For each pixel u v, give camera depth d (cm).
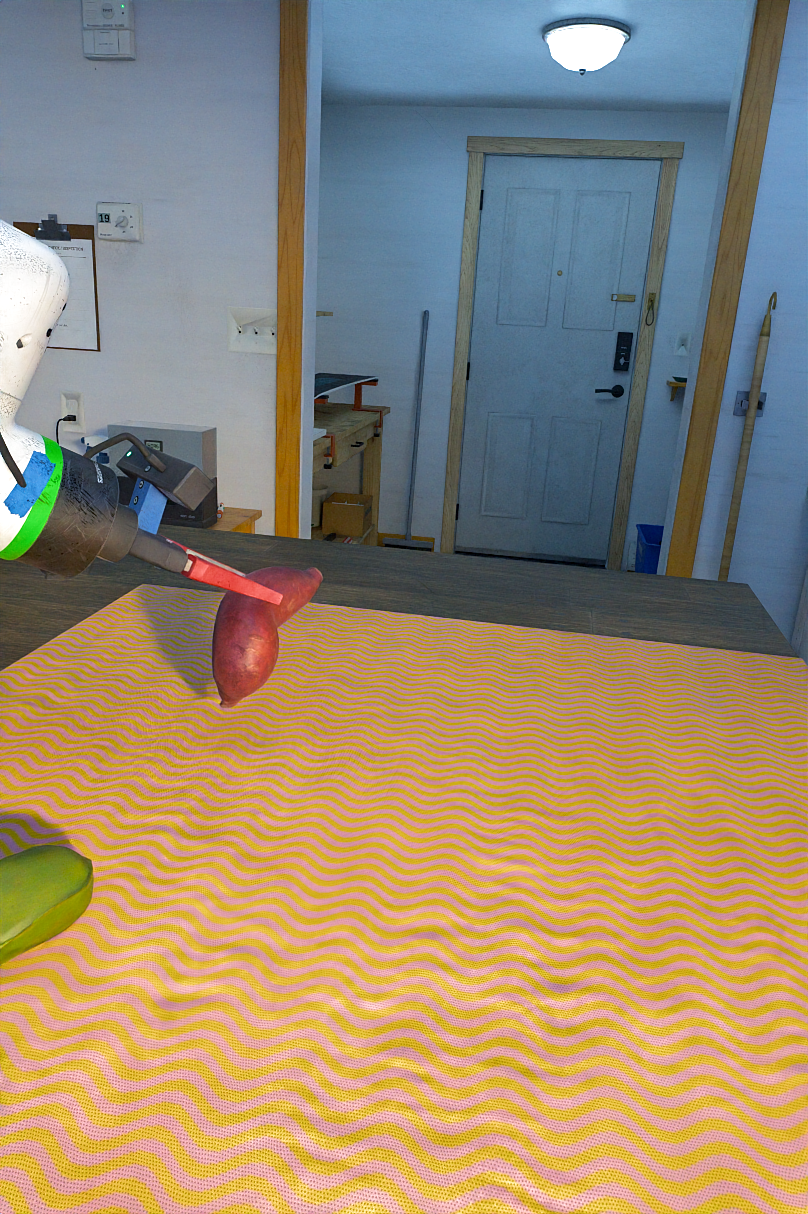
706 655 115.9
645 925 62.8
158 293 228.5
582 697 100.6
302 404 231.4
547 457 455.8
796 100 191.5
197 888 64.0
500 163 416.7
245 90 209.8
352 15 293.2
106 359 236.5
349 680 101.5
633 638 121.0
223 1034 51.3
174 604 123.6
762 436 214.1
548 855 70.4
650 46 307.4
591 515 461.2
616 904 64.9
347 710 93.9
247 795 76.5
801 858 71.9
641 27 288.5
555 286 429.5
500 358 444.4
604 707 98.3
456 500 469.2
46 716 88.7
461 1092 48.4
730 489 219.3
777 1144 46.4
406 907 63.2
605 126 404.1
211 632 113.9
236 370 231.3
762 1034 53.6
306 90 206.8
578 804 78.1
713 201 406.1
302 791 77.6
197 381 234.1
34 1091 46.9
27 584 128.8
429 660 108.8
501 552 475.5
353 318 450.3
